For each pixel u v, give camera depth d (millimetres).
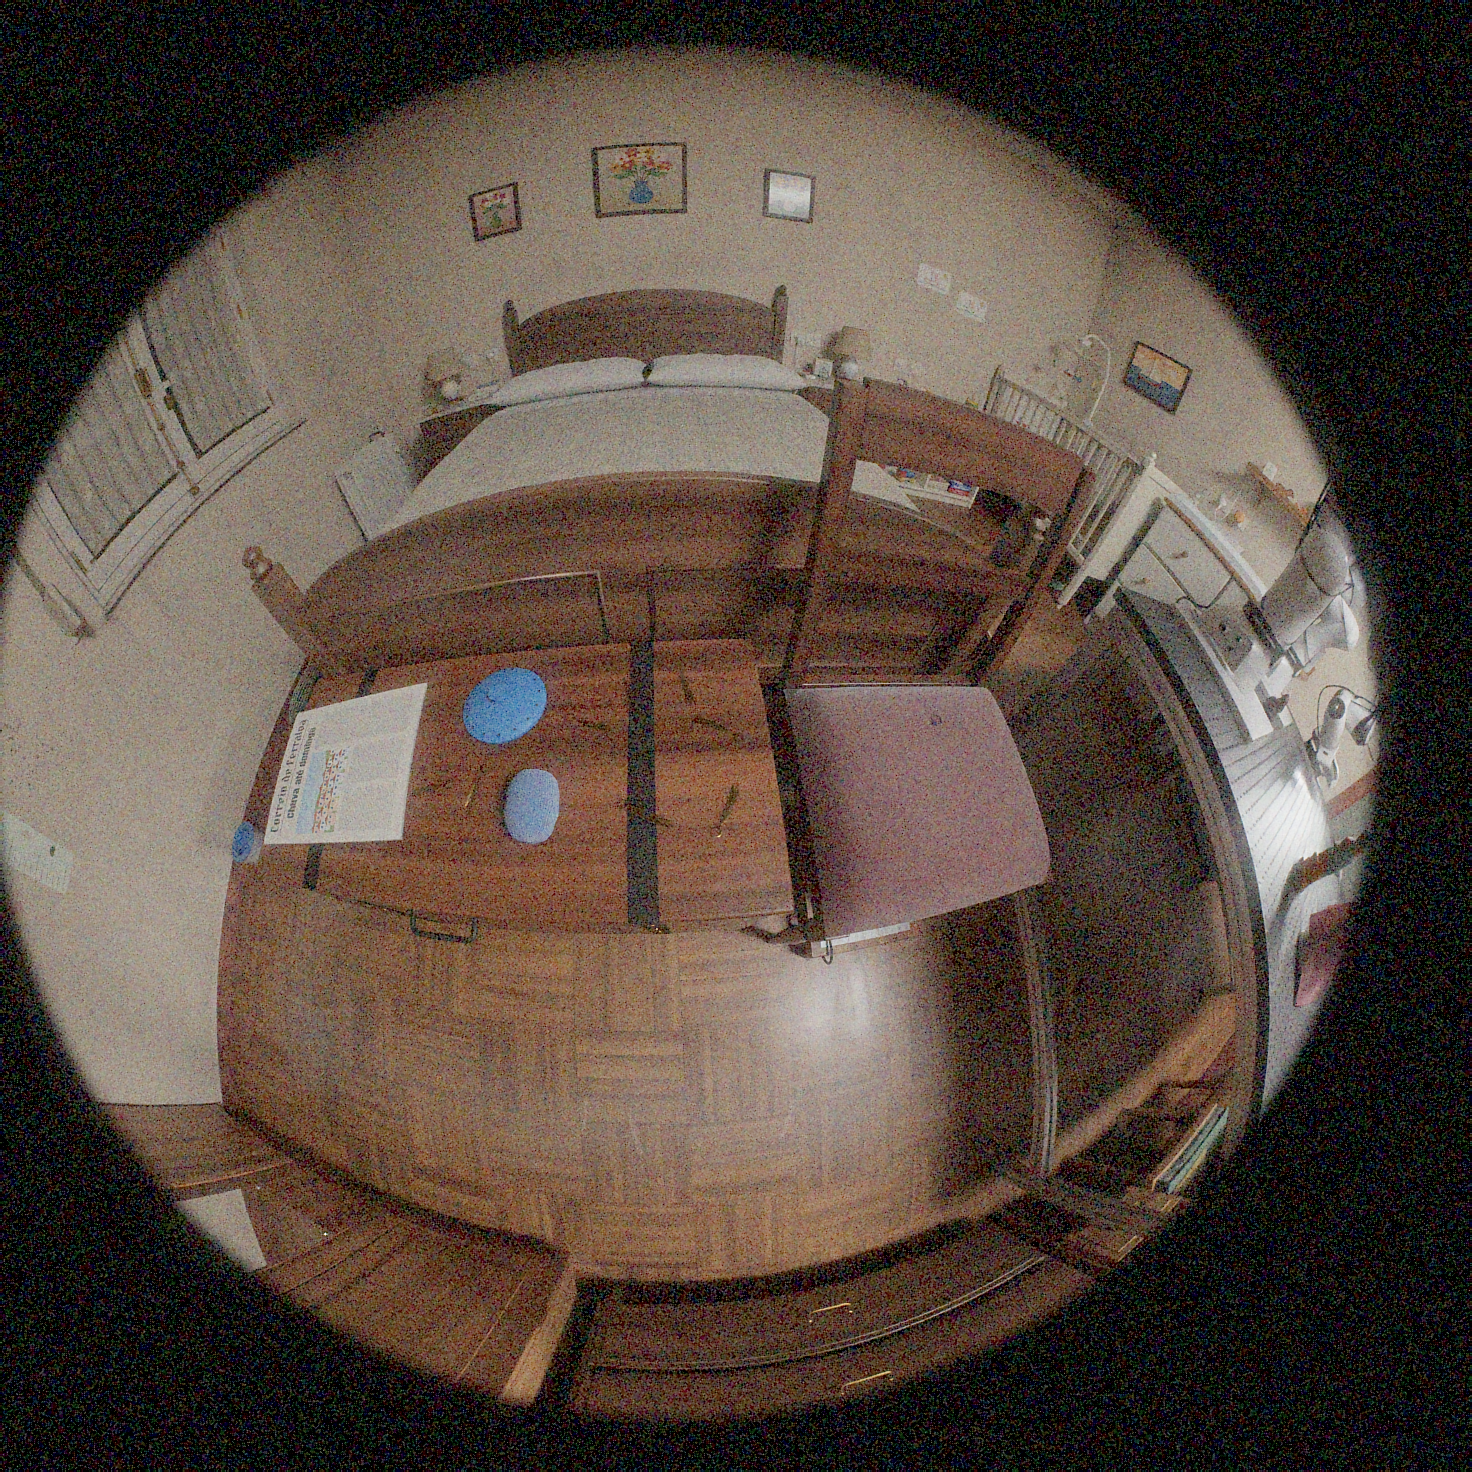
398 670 646
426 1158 505
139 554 386
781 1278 345
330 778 527
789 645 621
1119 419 965
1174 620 368
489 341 1326
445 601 588
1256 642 210
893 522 500
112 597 296
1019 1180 326
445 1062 666
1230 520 515
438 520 458
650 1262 394
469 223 680
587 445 954
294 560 1103
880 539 529
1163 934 673
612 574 583
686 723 581
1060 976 707
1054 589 1579
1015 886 474
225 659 815
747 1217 476
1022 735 720
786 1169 548
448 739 570
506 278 1026
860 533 522
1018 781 530
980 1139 504
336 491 1262
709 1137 607
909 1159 518
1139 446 919
